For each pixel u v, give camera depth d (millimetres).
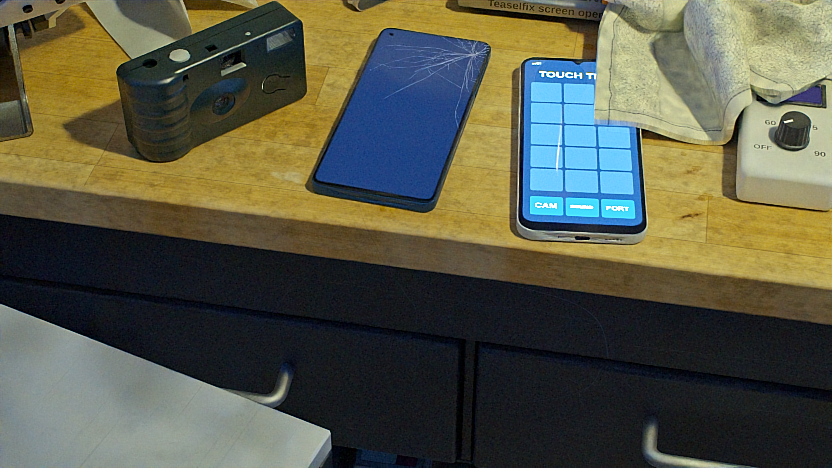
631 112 879
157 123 845
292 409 997
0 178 858
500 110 904
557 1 961
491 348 920
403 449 1005
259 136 885
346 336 934
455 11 983
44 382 806
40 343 827
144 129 849
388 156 858
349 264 891
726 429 926
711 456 947
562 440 965
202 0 993
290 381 957
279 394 945
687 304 821
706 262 805
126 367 814
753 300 809
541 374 923
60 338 830
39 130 890
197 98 854
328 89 920
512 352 917
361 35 963
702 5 874
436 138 870
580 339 898
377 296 906
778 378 889
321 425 1004
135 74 831
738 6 872
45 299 966
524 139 868
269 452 770
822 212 835
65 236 923
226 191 848
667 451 952
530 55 947
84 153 874
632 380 911
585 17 962
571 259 814
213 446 773
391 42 939
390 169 849
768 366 883
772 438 923
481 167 864
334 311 924
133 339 977
